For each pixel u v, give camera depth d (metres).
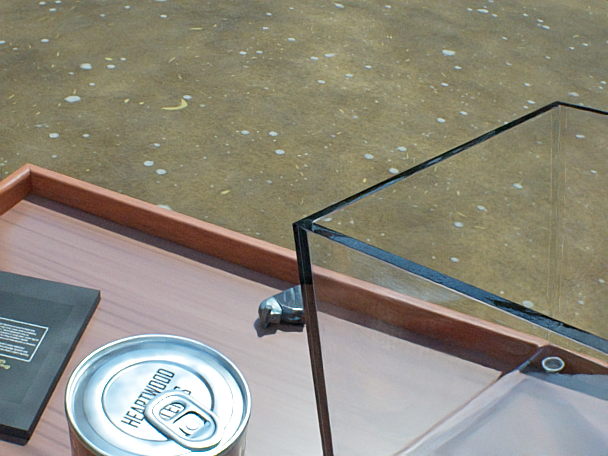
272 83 0.924
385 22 1.169
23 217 0.597
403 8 1.244
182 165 0.742
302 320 0.527
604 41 1.270
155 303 0.532
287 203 0.707
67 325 0.490
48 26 1.016
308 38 1.068
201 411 0.309
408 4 1.267
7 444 0.415
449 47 1.112
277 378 0.487
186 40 1.013
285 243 0.656
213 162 0.753
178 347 0.341
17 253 0.558
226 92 0.889
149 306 0.529
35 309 0.498
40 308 0.500
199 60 0.960
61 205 0.616
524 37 1.209
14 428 0.415
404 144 0.832
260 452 0.436
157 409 0.307
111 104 0.834
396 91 0.948
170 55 0.965
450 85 0.988
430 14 1.236
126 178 0.712
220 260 0.581
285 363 0.499
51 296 0.511
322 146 0.805
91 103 0.832
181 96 0.868
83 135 0.771
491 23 1.245
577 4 1.454
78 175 0.707
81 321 0.495
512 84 1.024
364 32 1.117
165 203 0.685
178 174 0.728
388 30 1.139
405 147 0.826
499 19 1.272
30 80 0.867
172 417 0.305
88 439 0.291
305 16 1.147
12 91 0.840
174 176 0.724
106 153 0.746
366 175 0.766
